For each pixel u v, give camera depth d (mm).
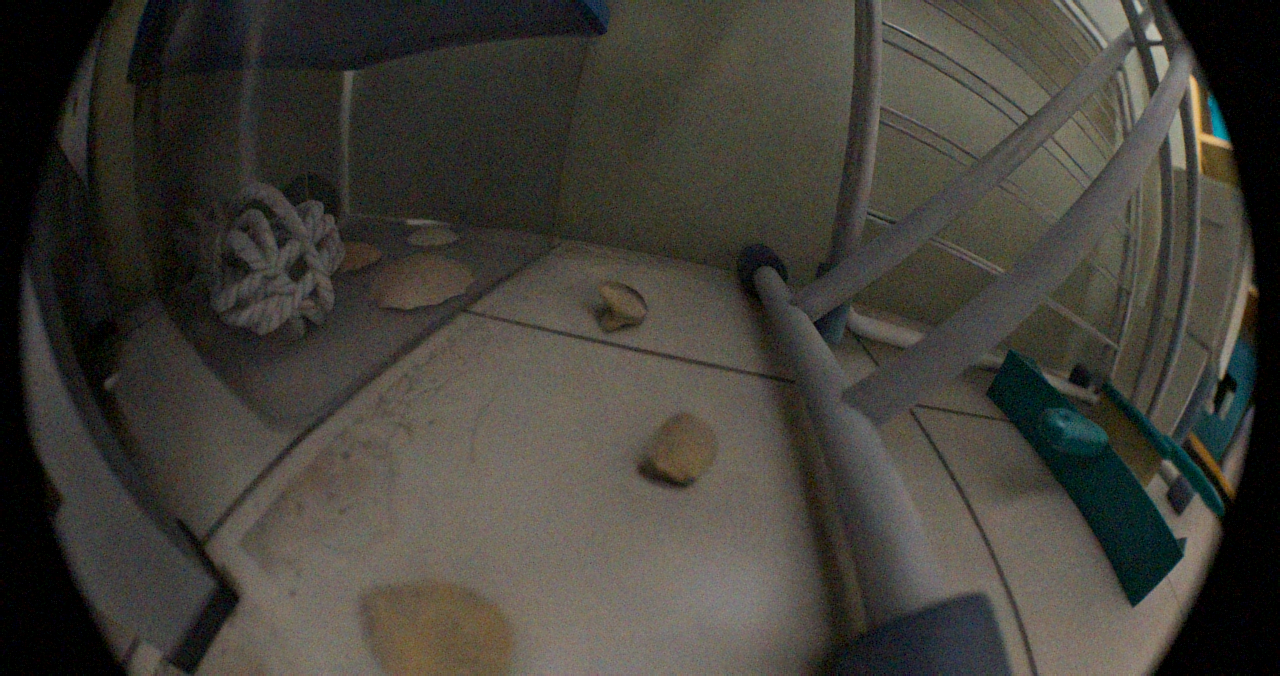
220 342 115
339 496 80
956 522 100
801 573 88
